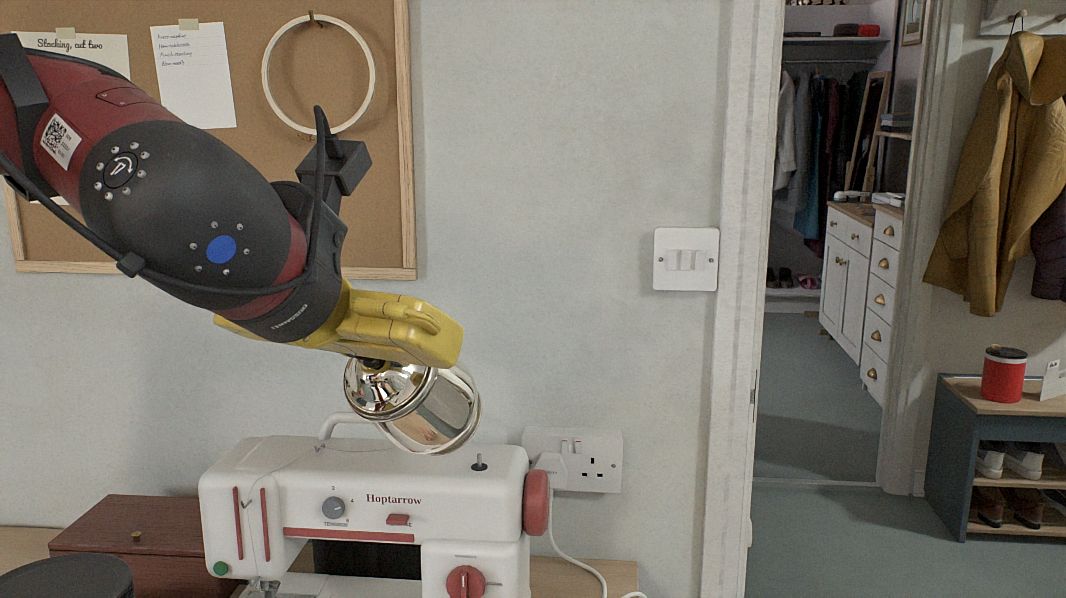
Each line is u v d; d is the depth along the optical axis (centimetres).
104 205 46.7
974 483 272.6
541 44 112.4
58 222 124.9
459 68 114.2
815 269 613.5
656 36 110.6
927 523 289.5
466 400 80.1
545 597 117.9
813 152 550.3
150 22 116.4
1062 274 266.9
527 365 123.4
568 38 111.8
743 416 120.7
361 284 123.1
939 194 283.4
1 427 135.2
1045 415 262.6
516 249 119.4
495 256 120.0
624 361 121.7
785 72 545.9
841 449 350.0
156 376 130.2
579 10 110.8
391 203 118.9
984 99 268.2
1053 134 260.0
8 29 118.7
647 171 114.9
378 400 74.8
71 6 117.0
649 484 125.8
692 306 118.7
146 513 123.7
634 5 110.0
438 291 122.1
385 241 120.3
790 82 537.4
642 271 118.3
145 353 129.4
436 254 120.8
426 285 122.1
